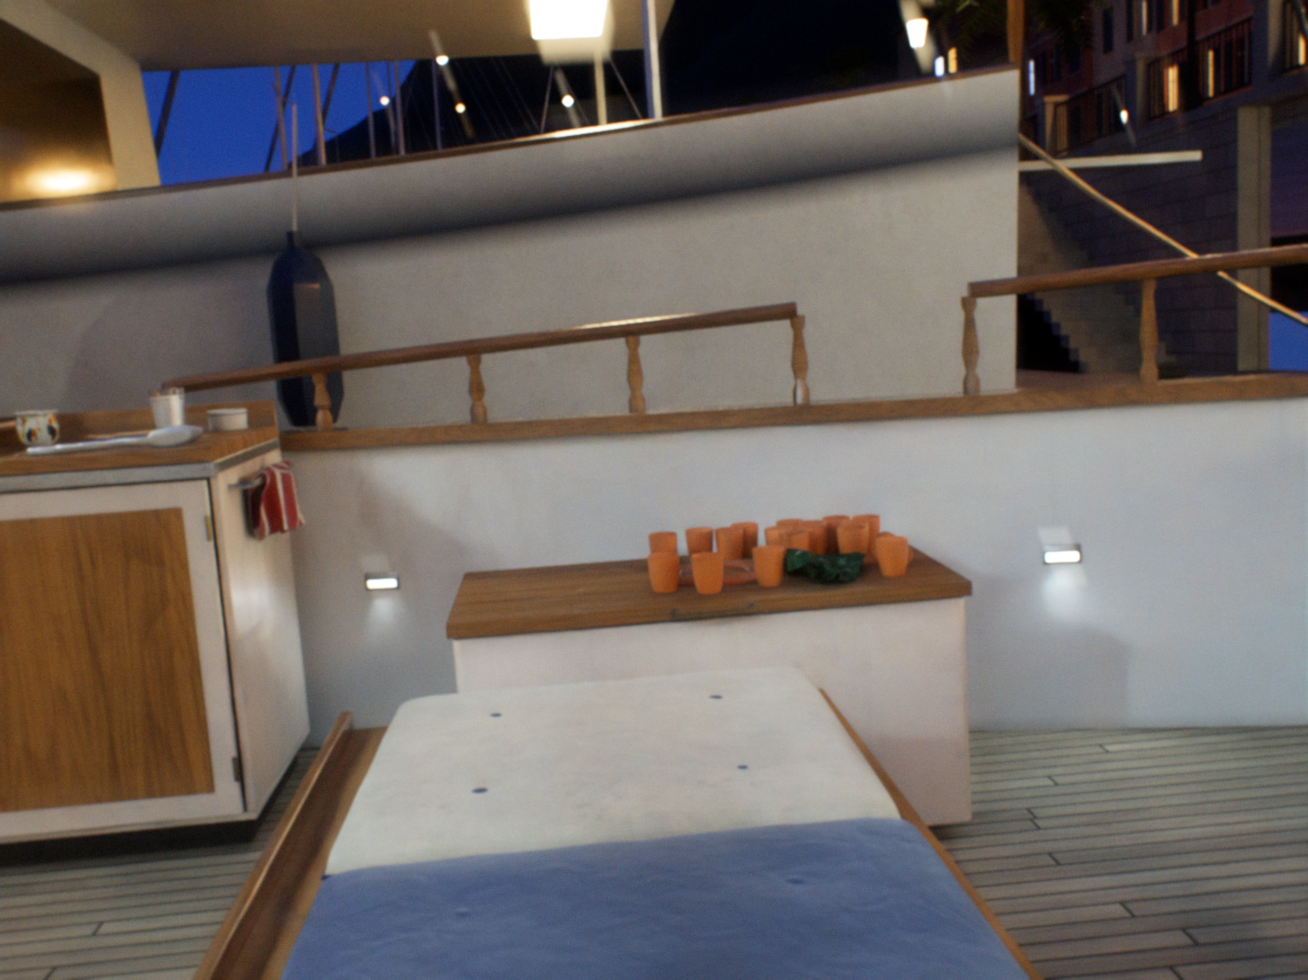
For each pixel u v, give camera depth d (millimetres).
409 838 1337
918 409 2860
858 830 1271
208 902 2323
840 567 2411
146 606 2434
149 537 2418
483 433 2997
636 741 1563
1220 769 2645
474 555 3073
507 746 1578
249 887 1309
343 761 1777
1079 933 2001
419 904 1161
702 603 2271
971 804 2542
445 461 3049
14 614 2415
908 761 2354
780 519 2965
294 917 1300
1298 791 2506
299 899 1341
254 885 1313
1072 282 2823
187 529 2426
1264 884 2127
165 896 2361
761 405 2977
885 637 2319
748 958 1017
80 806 2477
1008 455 2878
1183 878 2166
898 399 2876
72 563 2412
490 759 1539
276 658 2793
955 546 2922
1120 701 2925
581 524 3028
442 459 3049
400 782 1491
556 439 3006
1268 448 2805
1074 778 2646
